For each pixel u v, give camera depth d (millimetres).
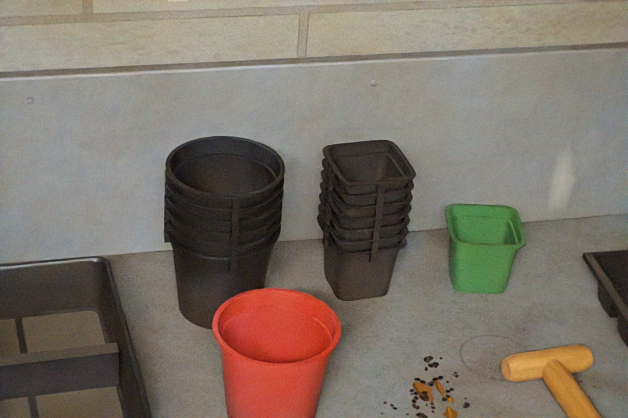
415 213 1777
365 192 1570
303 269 1705
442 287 1693
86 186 1641
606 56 1717
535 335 1625
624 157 1809
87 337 1559
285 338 1492
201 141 1572
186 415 1467
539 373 1541
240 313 1464
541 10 1706
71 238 1675
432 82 1677
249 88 1622
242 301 1461
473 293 1687
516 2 1695
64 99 1573
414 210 1774
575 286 1714
